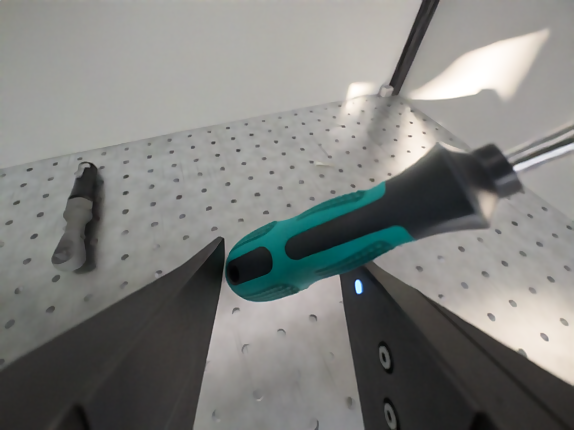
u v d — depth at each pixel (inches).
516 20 16.72
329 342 11.75
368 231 2.26
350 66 24.15
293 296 13.13
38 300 12.53
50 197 17.03
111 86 17.42
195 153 20.59
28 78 15.19
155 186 18.01
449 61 21.93
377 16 21.11
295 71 22.26
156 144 21.23
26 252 14.26
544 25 15.48
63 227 15.51
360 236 2.30
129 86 17.89
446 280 13.96
